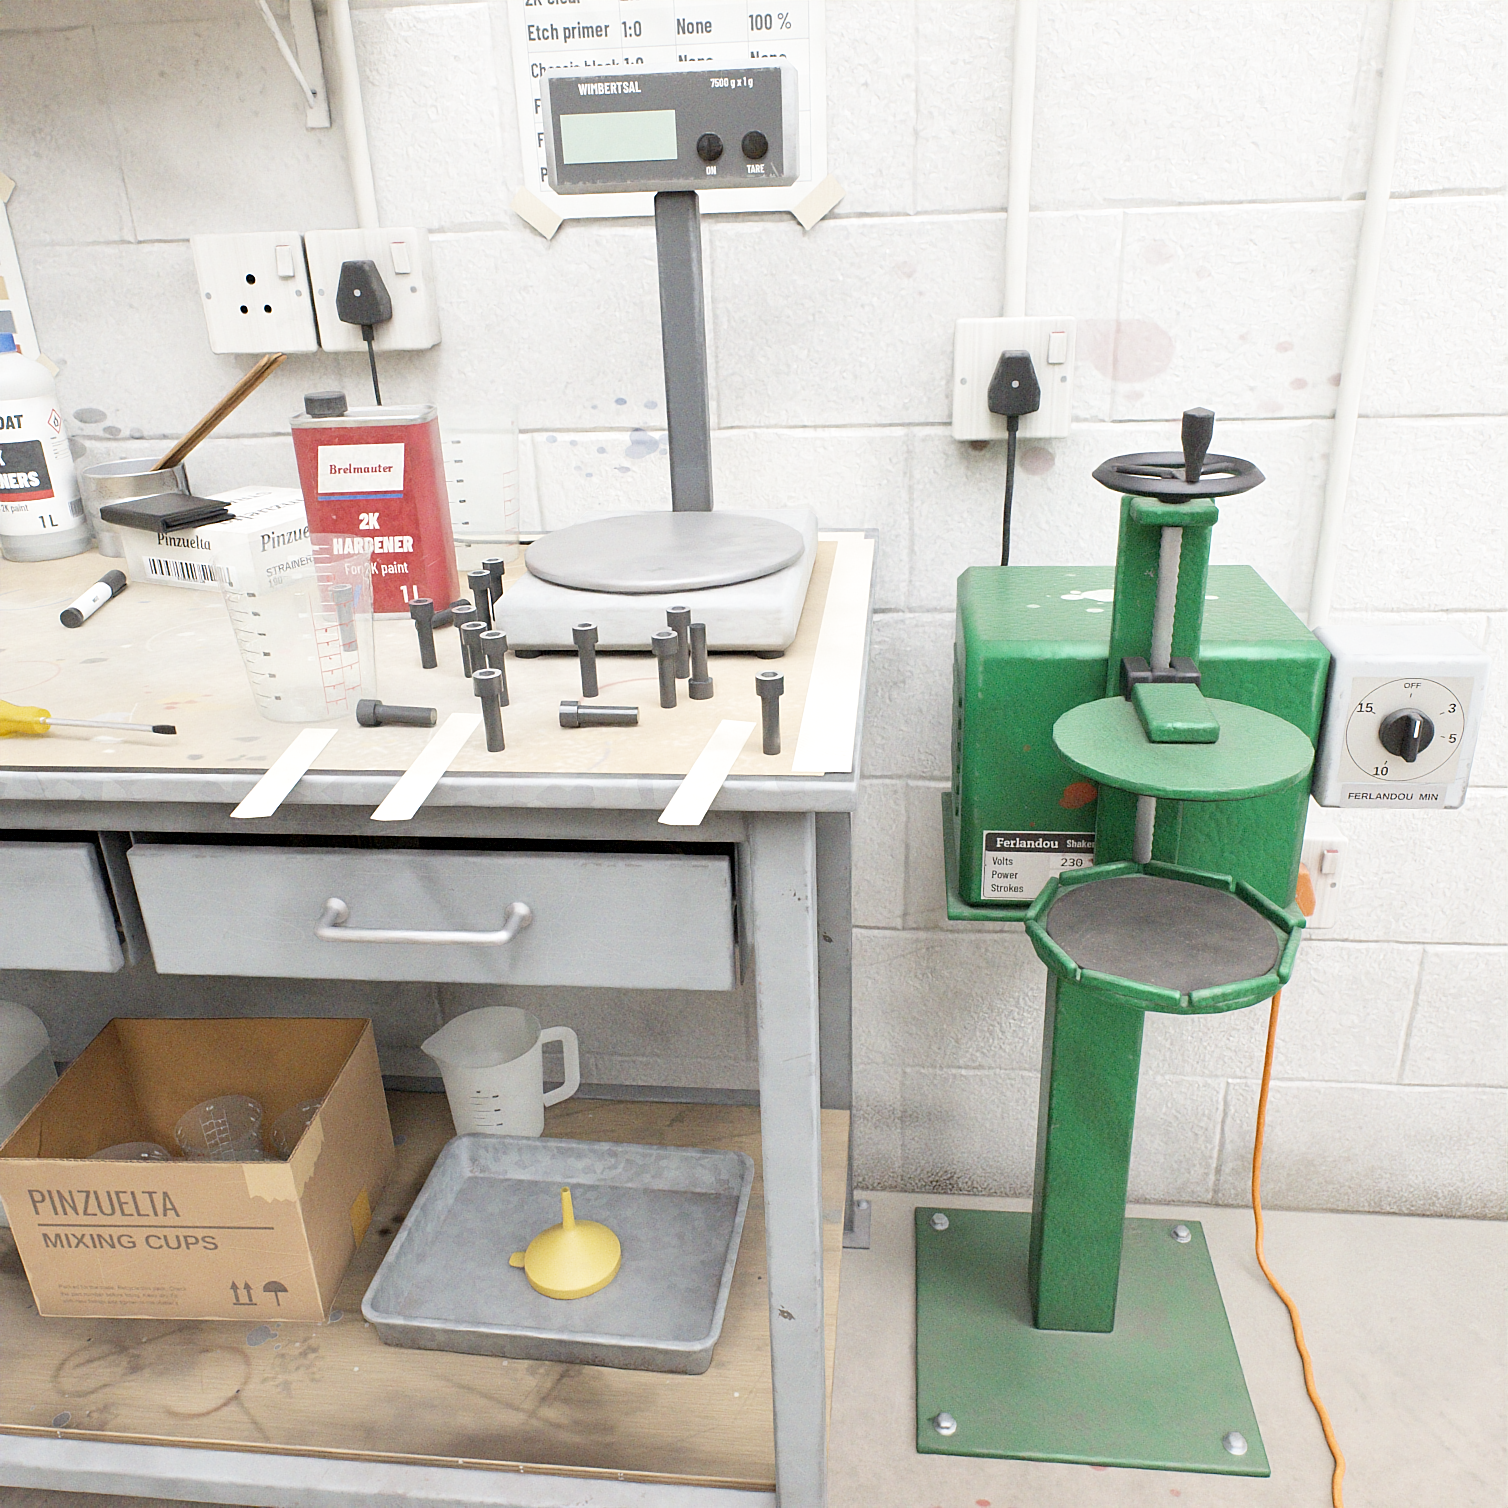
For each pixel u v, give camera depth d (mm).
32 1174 1262
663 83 1055
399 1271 1336
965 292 1289
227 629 1117
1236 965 980
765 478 1383
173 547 1234
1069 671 1106
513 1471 1166
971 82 1216
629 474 1397
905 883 1560
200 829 888
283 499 1318
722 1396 1219
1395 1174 1649
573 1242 1344
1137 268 1263
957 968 1597
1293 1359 1475
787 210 1277
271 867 894
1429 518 1327
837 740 843
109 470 1404
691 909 871
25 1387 1256
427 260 1319
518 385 1372
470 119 1275
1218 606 1179
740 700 917
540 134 1269
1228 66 1189
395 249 1283
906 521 1387
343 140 1295
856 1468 1368
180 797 839
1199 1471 1347
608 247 1308
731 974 889
